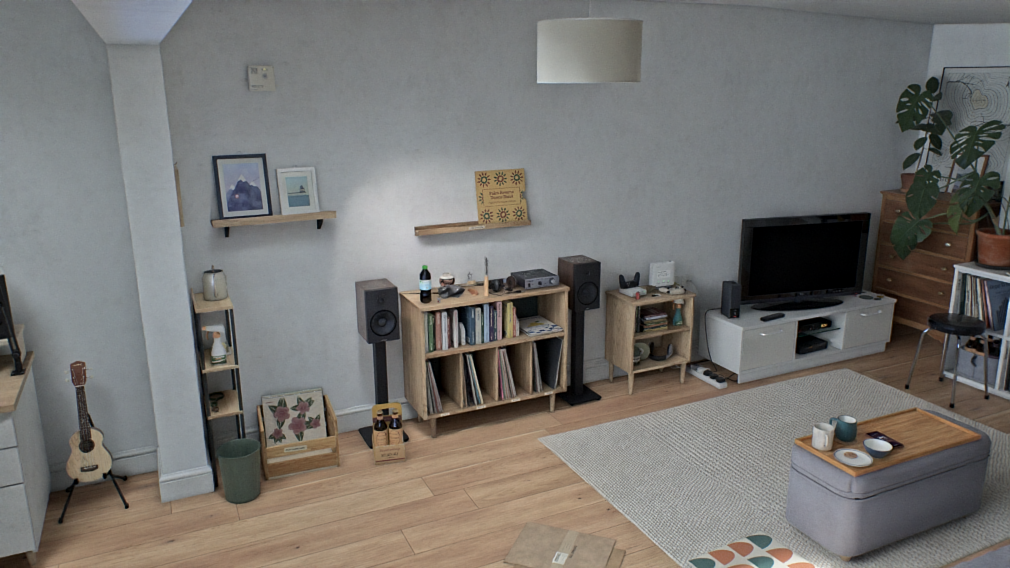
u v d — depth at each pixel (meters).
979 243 4.811
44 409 3.632
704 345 5.202
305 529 3.392
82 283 3.582
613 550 3.223
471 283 4.378
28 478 3.126
